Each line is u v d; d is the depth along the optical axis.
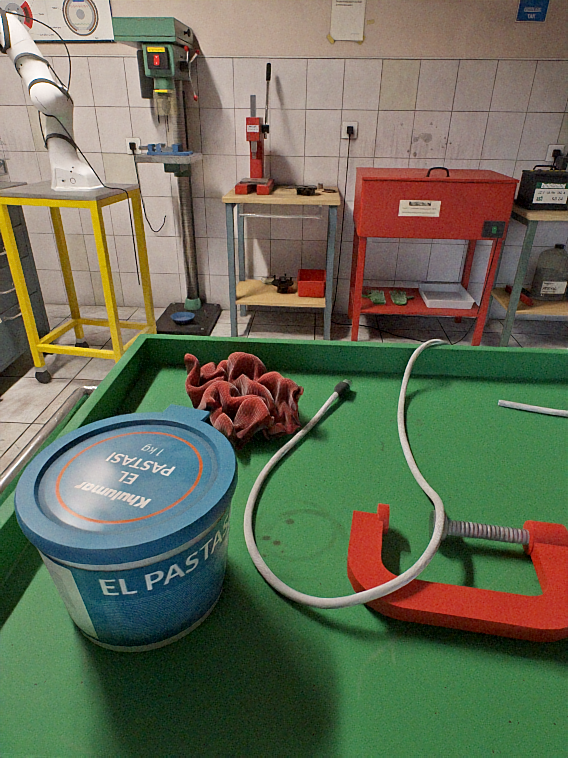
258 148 2.690
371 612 0.314
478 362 0.588
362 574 0.319
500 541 0.356
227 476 0.281
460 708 0.264
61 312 3.275
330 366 0.603
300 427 0.485
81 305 3.401
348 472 0.435
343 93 2.709
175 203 3.041
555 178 2.513
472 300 2.799
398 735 0.252
